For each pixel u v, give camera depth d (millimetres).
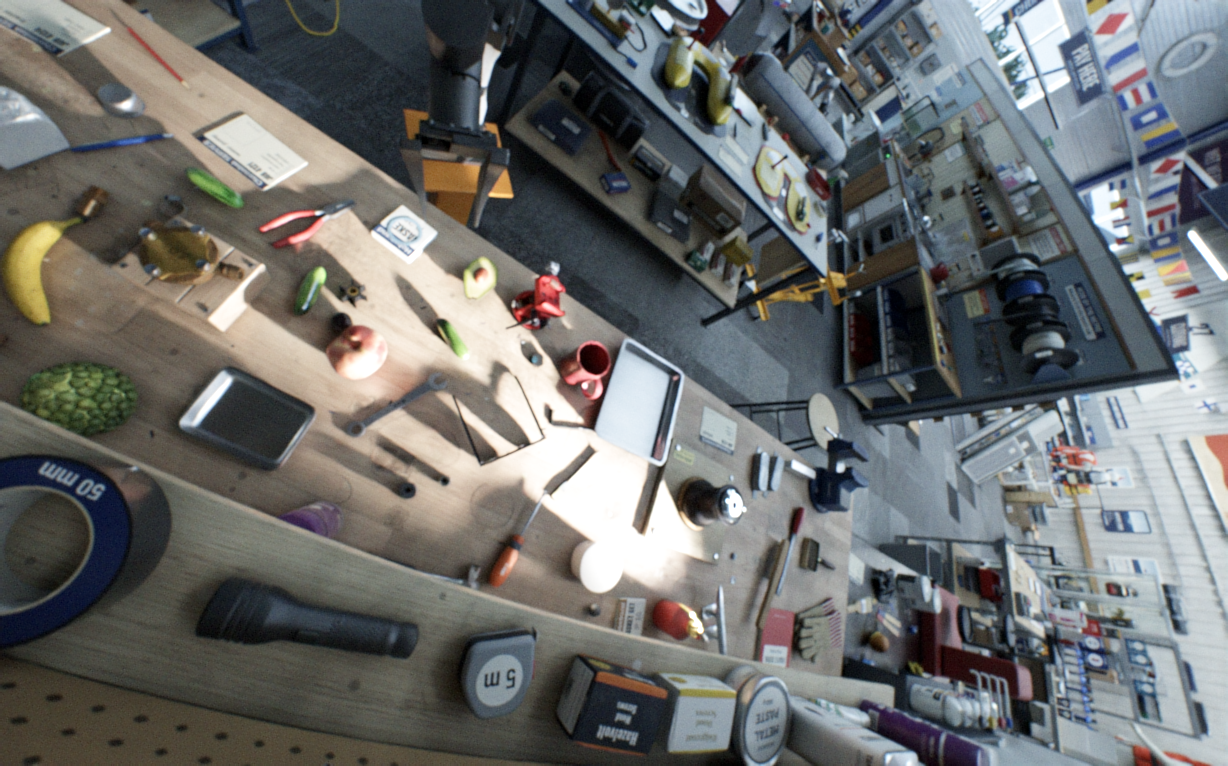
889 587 1397
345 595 296
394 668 300
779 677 539
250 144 590
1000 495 6201
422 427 645
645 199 2070
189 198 524
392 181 725
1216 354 5925
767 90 2645
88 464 201
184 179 525
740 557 974
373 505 572
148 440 437
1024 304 2404
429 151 380
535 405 775
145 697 194
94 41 486
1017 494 6264
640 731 352
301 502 519
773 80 2584
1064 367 2210
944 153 4082
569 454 787
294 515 374
